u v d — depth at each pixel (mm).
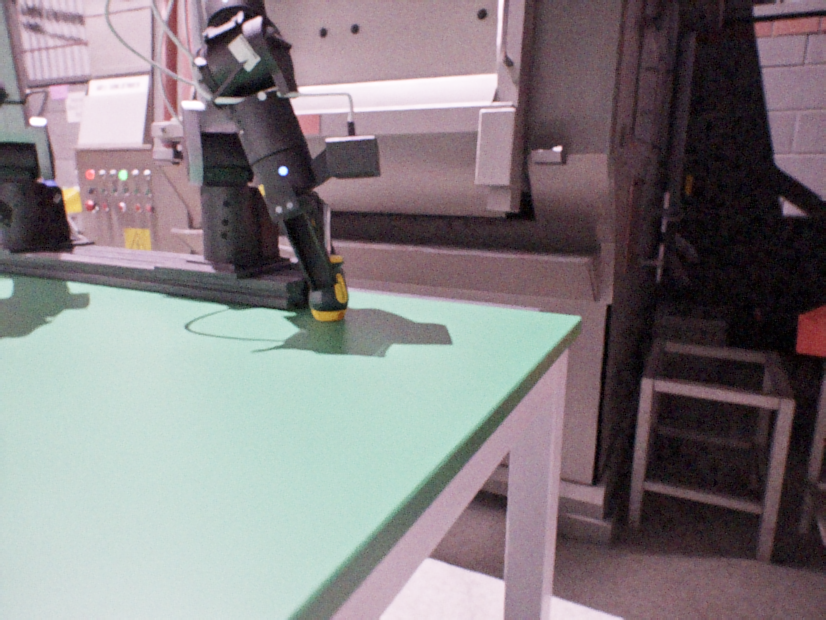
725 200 3023
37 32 5201
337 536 238
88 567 218
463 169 1239
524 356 474
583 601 1290
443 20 1286
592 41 1171
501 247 1476
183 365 447
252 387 402
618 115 1186
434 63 1304
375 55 1365
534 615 642
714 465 1900
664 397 2176
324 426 341
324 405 372
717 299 3132
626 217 1480
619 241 1407
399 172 1310
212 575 214
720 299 3126
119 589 207
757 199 2960
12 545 231
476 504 1667
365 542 235
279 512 254
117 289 735
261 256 716
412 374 430
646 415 1479
